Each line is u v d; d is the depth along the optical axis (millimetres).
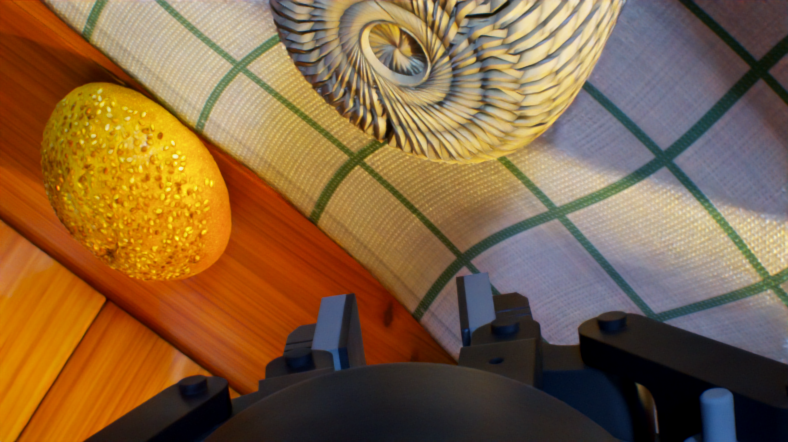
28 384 582
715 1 357
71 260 604
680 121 391
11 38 512
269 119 473
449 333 510
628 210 425
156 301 595
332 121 460
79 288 606
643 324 248
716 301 434
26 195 584
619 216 429
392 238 487
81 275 609
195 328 595
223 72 467
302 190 491
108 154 478
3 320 588
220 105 480
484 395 160
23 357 585
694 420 224
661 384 230
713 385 217
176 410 244
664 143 399
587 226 438
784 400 207
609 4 310
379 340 537
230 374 609
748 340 439
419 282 497
